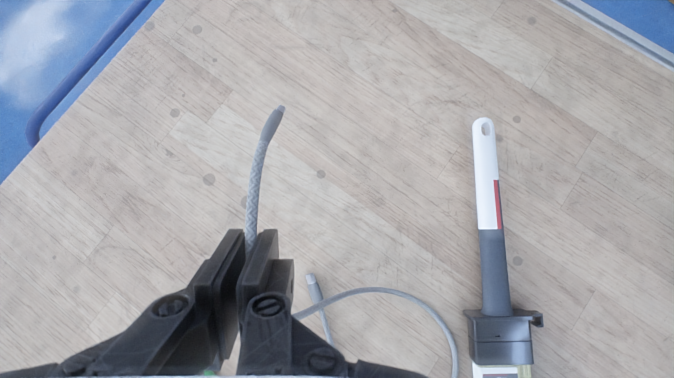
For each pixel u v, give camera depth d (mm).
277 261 125
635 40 651
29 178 321
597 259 295
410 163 314
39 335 296
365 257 301
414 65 331
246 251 129
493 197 283
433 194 309
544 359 283
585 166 310
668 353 281
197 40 341
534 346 285
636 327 285
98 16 1364
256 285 98
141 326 85
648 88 321
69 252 308
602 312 288
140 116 329
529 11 337
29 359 293
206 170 318
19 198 318
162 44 341
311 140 320
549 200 305
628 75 323
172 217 311
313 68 333
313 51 336
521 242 299
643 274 292
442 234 302
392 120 322
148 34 343
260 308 93
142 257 305
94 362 74
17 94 1315
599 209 303
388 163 315
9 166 1266
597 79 323
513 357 267
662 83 321
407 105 324
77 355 80
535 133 316
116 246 308
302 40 338
